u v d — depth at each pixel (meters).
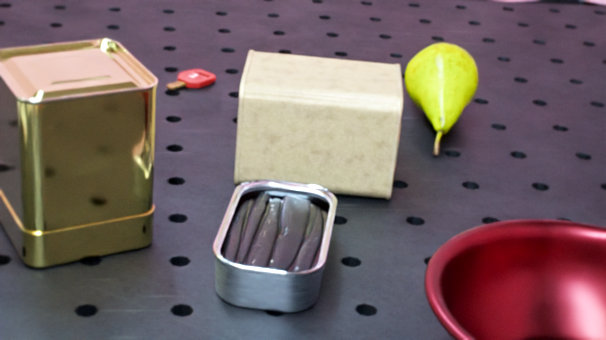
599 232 0.592
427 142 0.813
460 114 0.814
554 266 0.598
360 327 0.585
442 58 0.826
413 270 0.643
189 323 0.575
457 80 0.818
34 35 0.953
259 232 0.624
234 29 1.011
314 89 0.691
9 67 0.611
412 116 0.856
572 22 1.116
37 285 0.596
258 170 0.710
